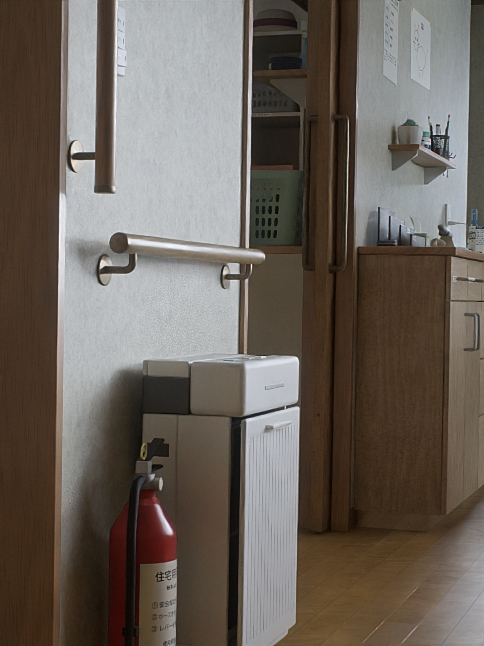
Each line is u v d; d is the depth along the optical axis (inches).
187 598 96.90
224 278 116.89
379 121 171.96
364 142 164.64
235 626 100.18
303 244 158.46
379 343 161.94
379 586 129.51
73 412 89.72
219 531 96.05
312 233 160.26
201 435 96.38
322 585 129.52
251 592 97.43
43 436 86.57
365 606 121.01
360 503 162.96
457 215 228.08
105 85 87.58
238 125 120.08
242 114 121.05
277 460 102.71
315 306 157.09
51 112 86.07
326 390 157.66
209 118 113.02
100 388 93.68
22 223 86.83
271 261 165.22
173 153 105.55
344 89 158.78
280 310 164.94
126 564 89.97
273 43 231.73
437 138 198.31
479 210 306.03
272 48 236.42
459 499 168.35
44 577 86.69
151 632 90.73
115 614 91.31
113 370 95.69
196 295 111.07
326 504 158.83
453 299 161.00
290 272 164.47
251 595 97.44
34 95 86.43
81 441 90.99
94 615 93.60
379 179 172.70
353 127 158.50
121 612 90.97
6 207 87.18
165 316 104.75
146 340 101.26
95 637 93.84
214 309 115.26
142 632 90.60
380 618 116.57
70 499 89.59
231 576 98.90
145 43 99.79
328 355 158.15
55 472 86.38
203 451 96.35
